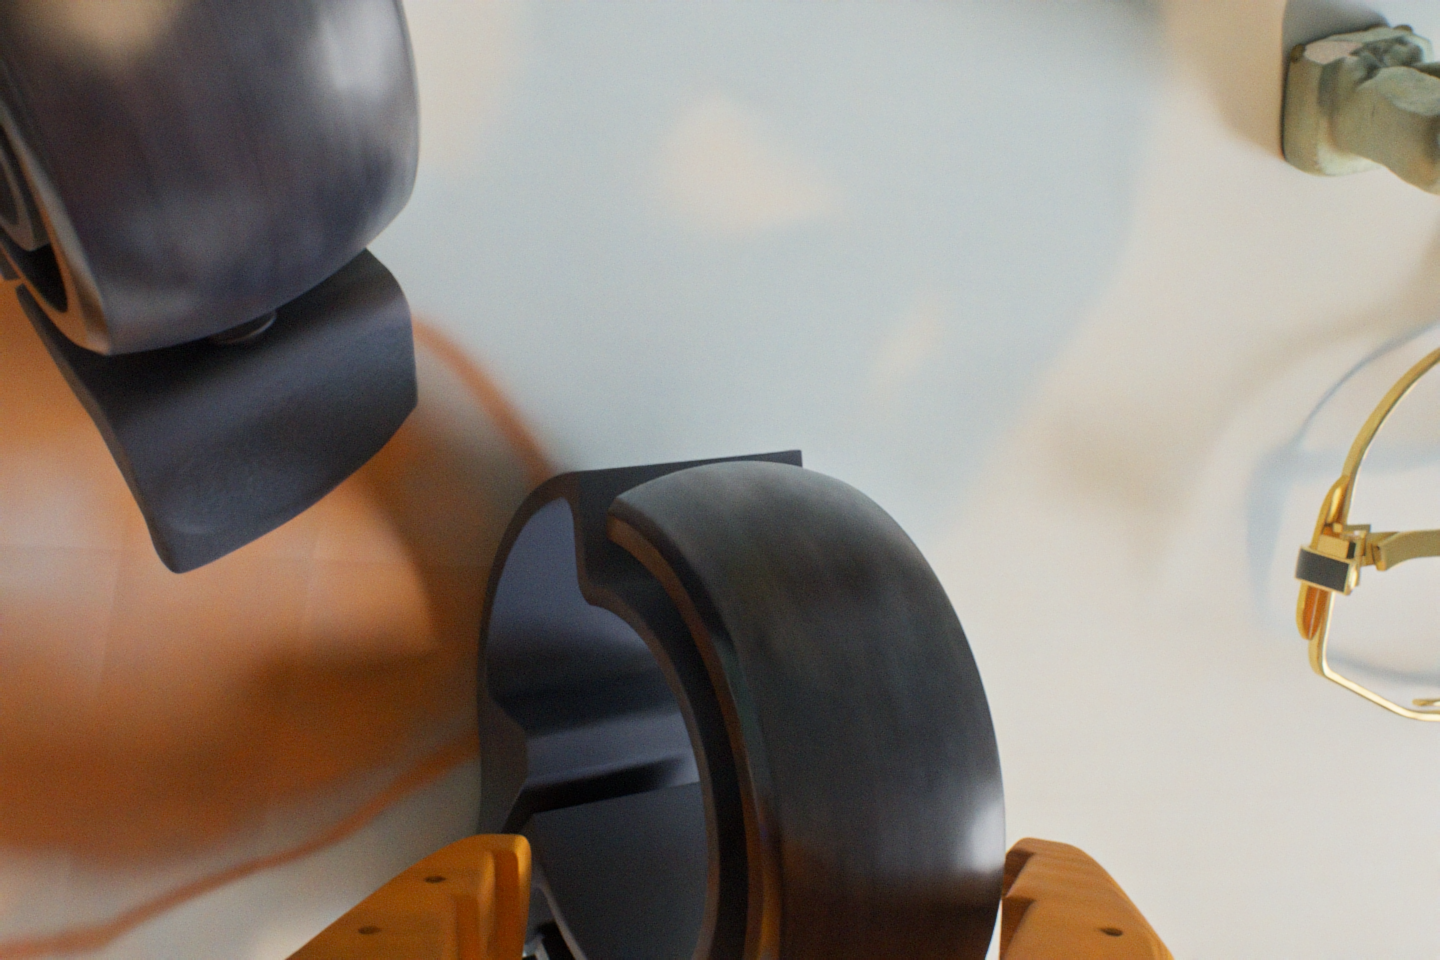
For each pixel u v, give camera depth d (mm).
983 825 145
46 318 135
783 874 137
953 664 146
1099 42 197
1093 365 209
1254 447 227
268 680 169
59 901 165
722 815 143
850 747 139
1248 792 245
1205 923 248
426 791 181
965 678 147
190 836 169
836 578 145
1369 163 214
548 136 168
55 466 154
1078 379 209
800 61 179
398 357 140
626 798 176
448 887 152
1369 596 246
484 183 166
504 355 172
